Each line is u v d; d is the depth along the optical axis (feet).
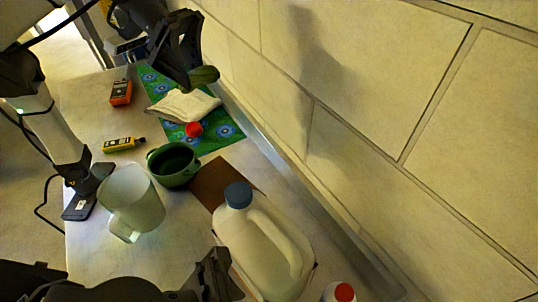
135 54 6.409
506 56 0.687
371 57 1.083
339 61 1.261
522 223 0.816
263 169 2.532
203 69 1.404
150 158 2.368
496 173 0.828
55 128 1.771
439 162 0.998
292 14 1.433
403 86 1.004
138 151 2.727
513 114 0.725
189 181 2.359
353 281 1.808
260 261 1.238
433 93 0.909
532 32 0.621
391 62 1.008
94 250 1.988
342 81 1.300
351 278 1.822
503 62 0.698
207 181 2.426
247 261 1.254
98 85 3.644
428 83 0.910
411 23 0.877
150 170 2.257
